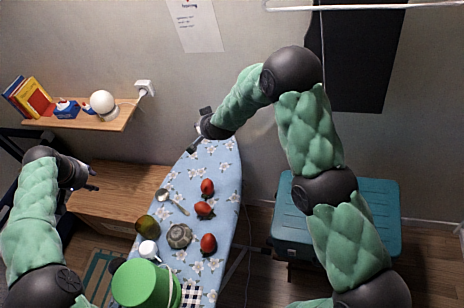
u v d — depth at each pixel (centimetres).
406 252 182.7
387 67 95.9
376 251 44.8
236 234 212.0
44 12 125.2
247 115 65.9
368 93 105.8
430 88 110.2
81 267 219.8
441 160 138.9
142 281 92.0
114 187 201.7
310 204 47.3
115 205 192.8
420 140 132.3
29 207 50.1
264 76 49.1
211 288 106.4
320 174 46.9
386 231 125.5
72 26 128.1
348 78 103.0
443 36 93.8
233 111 66.6
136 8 113.8
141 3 111.6
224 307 185.3
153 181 198.2
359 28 88.0
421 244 183.5
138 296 89.4
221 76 130.9
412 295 168.2
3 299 179.1
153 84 145.6
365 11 83.6
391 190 135.7
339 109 115.0
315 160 46.7
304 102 46.4
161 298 94.6
